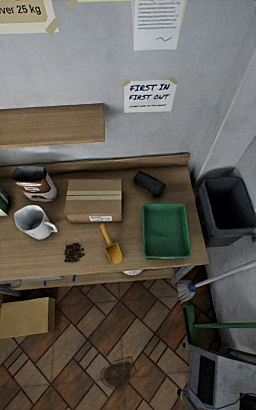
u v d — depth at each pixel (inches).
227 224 53.49
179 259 43.79
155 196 49.90
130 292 73.34
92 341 67.42
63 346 66.92
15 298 72.83
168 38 29.91
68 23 27.72
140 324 69.29
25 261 43.86
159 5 26.71
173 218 47.39
